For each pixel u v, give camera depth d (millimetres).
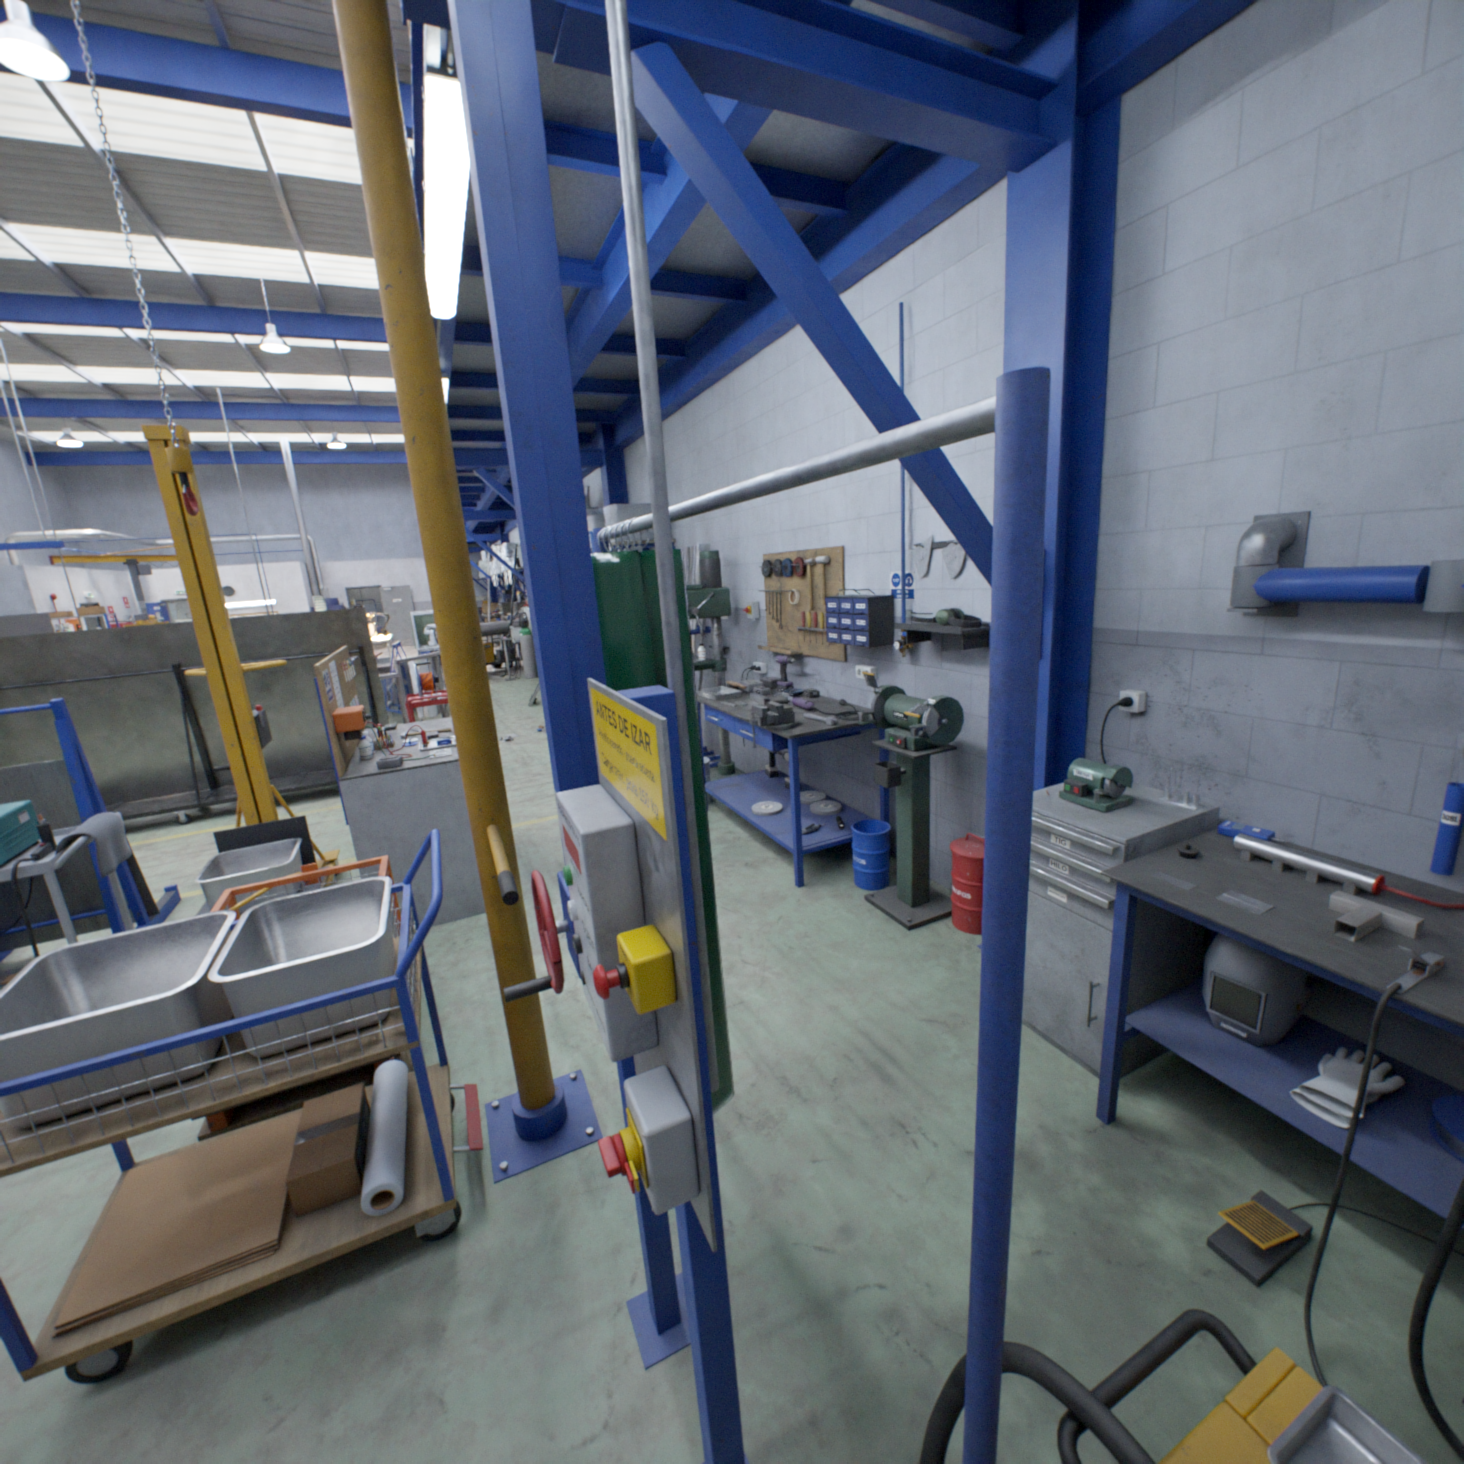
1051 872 2163
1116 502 2304
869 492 3548
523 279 988
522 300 989
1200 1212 1700
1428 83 1454
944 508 2222
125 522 20310
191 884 4176
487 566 19645
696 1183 808
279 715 5834
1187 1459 742
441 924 3471
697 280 3930
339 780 3134
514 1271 1678
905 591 3355
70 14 5065
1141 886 1739
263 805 3736
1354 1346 1384
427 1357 1495
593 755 1178
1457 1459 1193
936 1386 1379
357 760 3454
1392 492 1636
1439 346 1516
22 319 9203
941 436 507
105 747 5350
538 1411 1382
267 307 9679
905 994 2660
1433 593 1489
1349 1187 1731
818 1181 1873
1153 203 2030
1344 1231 1621
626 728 776
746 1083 2255
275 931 1834
